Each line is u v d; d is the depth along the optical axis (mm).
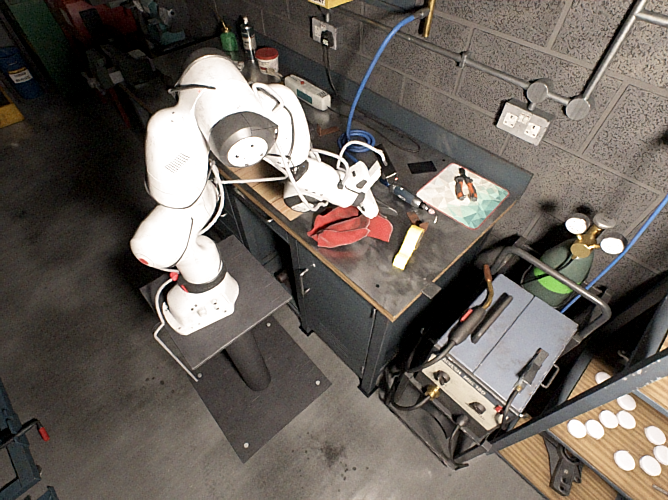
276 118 641
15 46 3319
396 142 1463
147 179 675
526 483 1513
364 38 1421
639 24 830
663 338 877
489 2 1030
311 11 1544
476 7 1063
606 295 1172
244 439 1594
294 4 1594
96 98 3318
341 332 1488
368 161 1387
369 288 1038
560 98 1006
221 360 1811
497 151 1274
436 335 1918
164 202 696
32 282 2095
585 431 1113
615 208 1091
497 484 1510
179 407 1685
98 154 2820
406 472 1534
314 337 1905
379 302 1010
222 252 1195
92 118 3120
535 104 1065
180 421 1648
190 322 1022
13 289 2065
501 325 1065
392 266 1086
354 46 1480
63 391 1723
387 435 1621
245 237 1749
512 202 1258
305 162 869
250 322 1041
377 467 1544
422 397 1515
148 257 747
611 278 1227
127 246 2264
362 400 1712
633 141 964
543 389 1633
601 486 1407
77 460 1548
